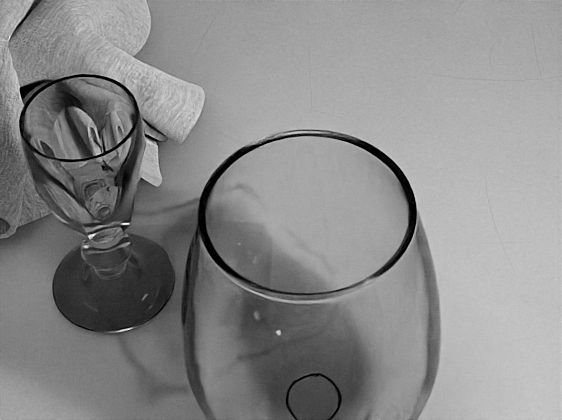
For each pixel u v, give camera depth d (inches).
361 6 26.34
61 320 22.10
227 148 24.23
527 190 23.37
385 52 25.55
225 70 25.43
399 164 23.84
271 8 26.40
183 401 21.08
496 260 22.49
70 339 21.87
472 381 21.09
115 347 21.74
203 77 25.34
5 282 22.62
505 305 21.93
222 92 25.08
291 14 26.28
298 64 25.44
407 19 26.06
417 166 23.80
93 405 21.10
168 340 21.78
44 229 23.27
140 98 22.90
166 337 21.82
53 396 21.23
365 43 25.71
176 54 25.74
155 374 21.40
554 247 22.60
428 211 23.18
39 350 21.76
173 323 21.98
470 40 25.65
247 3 26.52
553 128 24.21
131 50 25.03
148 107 22.96
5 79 23.21
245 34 25.99
